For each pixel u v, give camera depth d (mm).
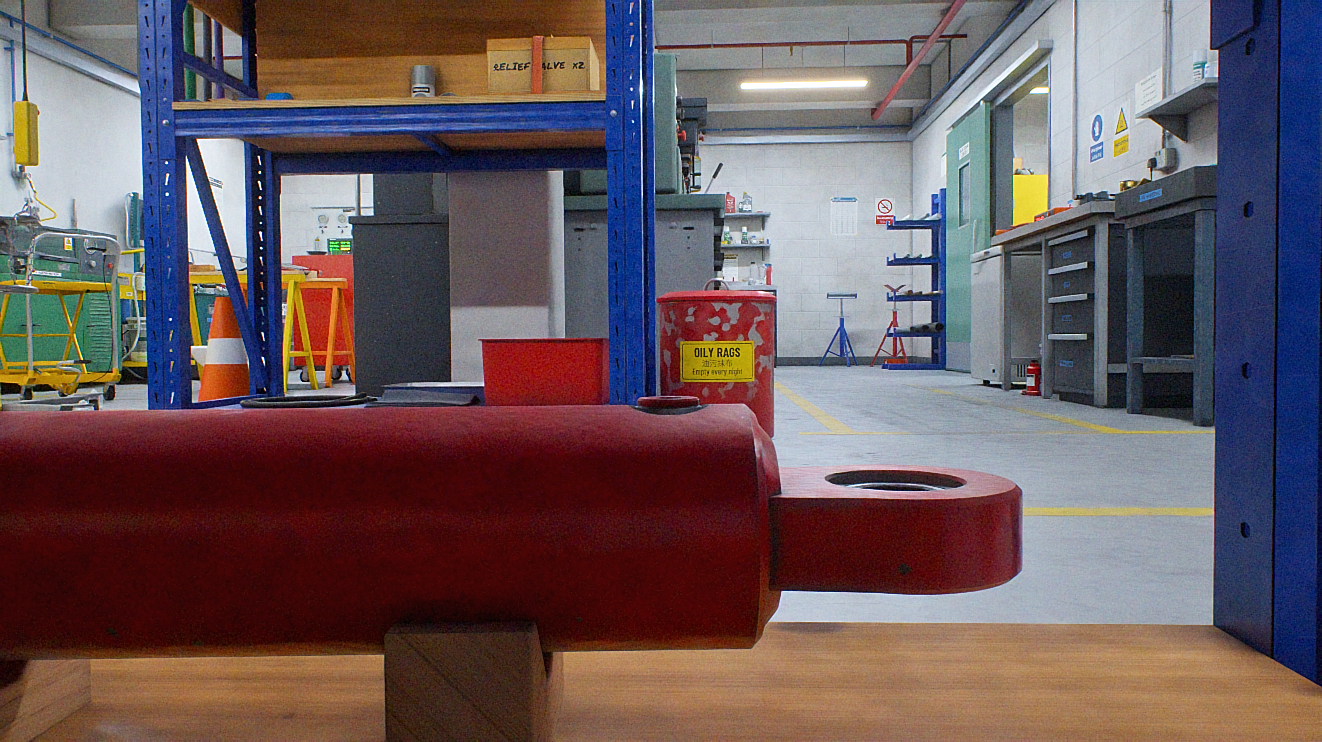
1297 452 408
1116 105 5046
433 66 2645
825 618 1000
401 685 276
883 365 9027
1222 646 426
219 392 2852
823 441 2717
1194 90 3889
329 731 341
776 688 380
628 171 2150
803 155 10190
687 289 3104
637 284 2157
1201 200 3039
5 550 279
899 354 10202
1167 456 2315
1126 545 1336
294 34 2662
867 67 9292
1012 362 5093
